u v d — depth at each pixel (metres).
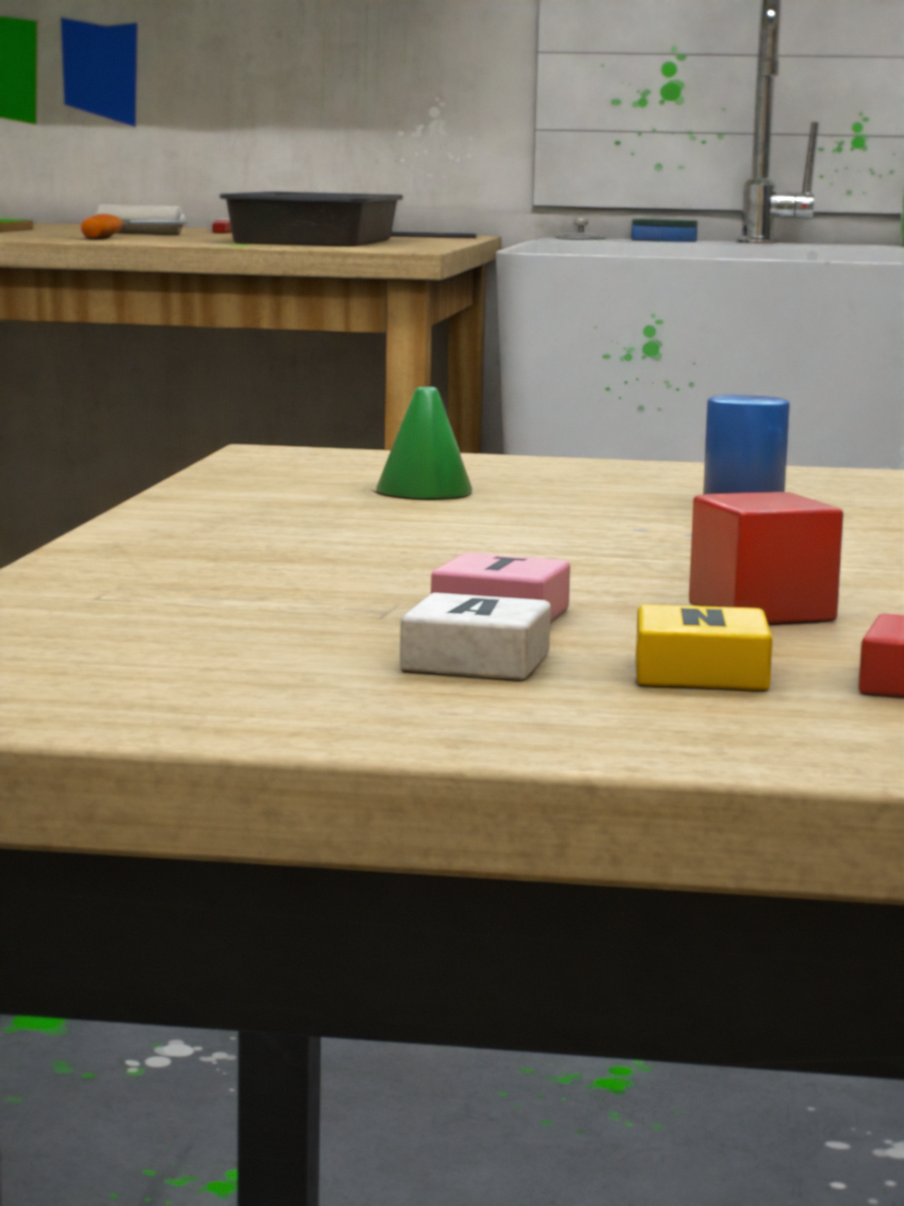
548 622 0.683
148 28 2.935
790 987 0.588
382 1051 2.363
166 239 2.500
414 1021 0.604
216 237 2.602
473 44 2.884
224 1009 0.611
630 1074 2.317
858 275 2.299
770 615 0.740
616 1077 2.309
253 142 2.947
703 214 2.889
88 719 0.598
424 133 2.915
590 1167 2.101
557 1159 2.116
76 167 2.985
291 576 0.810
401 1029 0.605
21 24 2.956
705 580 0.757
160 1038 2.385
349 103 2.920
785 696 0.642
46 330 3.035
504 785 0.556
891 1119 2.224
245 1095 1.194
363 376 2.990
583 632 0.724
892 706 0.633
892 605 0.781
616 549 0.883
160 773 0.568
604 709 0.622
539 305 2.351
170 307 2.390
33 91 2.971
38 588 0.777
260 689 0.636
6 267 2.377
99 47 2.948
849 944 0.584
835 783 0.552
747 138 2.855
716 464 0.989
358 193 2.671
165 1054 2.341
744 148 2.858
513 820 0.558
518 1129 2.180
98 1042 2.371
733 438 0.982
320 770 0.562
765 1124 2.205
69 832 0.574
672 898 0.588
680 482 1.076
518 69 2.883
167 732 0.586
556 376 2.368
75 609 0.742
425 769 0.559
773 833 0.550
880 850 0.547
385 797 0.561
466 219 2.930
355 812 0.563
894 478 1.107
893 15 2.802
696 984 0.592
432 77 2.899
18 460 3.077
